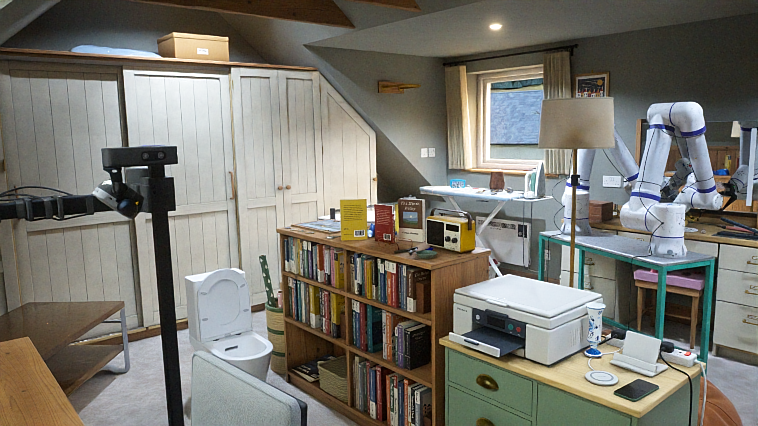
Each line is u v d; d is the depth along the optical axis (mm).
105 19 4176
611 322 3775
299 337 3265
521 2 3148
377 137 5271
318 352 3365
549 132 2839
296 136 4611
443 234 2430
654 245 3090
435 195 5764
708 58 3771
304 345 3294
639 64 4128
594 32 4188
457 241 2364
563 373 1873
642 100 4141
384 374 2618
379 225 2655
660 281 2940
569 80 4492
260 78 4351
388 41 4431
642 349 1898
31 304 3378
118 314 3885
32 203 1410
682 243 3045
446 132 5661
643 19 3707
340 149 4912
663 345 1959
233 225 4344
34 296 3540
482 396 2099
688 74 3879
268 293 3402
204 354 1388
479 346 1959
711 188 3238
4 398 1508
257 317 4428
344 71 4778
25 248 3477
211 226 4236
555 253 4850
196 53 4144
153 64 3838
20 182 3425
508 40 4497
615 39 4245
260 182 4439
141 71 3795
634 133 4213
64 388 2864
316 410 2922
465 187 5265
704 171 3201
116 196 1428
